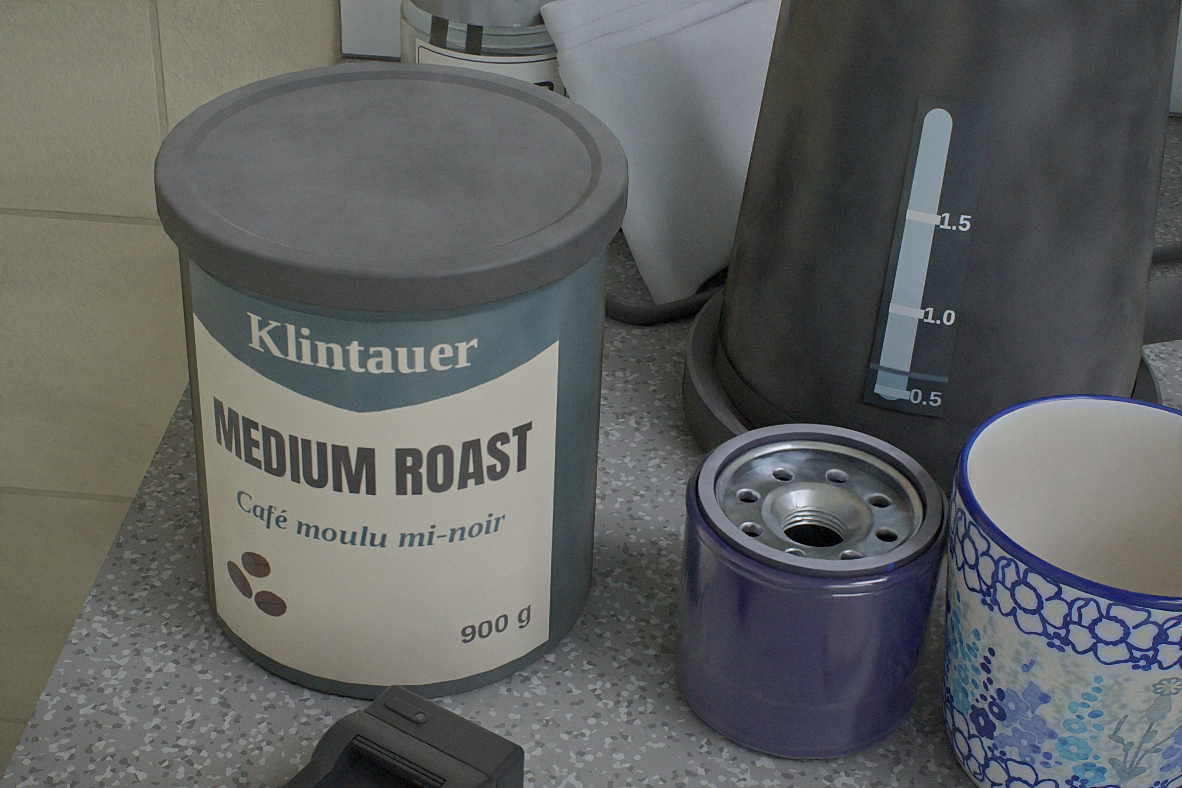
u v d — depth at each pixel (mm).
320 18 971
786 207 635
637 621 611
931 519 541
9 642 1234
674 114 773
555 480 557
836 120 606
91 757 549
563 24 746
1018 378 624
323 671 569
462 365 510
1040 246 602
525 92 582
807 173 622
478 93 584
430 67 594
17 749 551
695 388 690
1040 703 510
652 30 774
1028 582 490
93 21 982
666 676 590
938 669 598
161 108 1007
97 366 1105
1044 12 565
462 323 502
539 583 573
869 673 542
